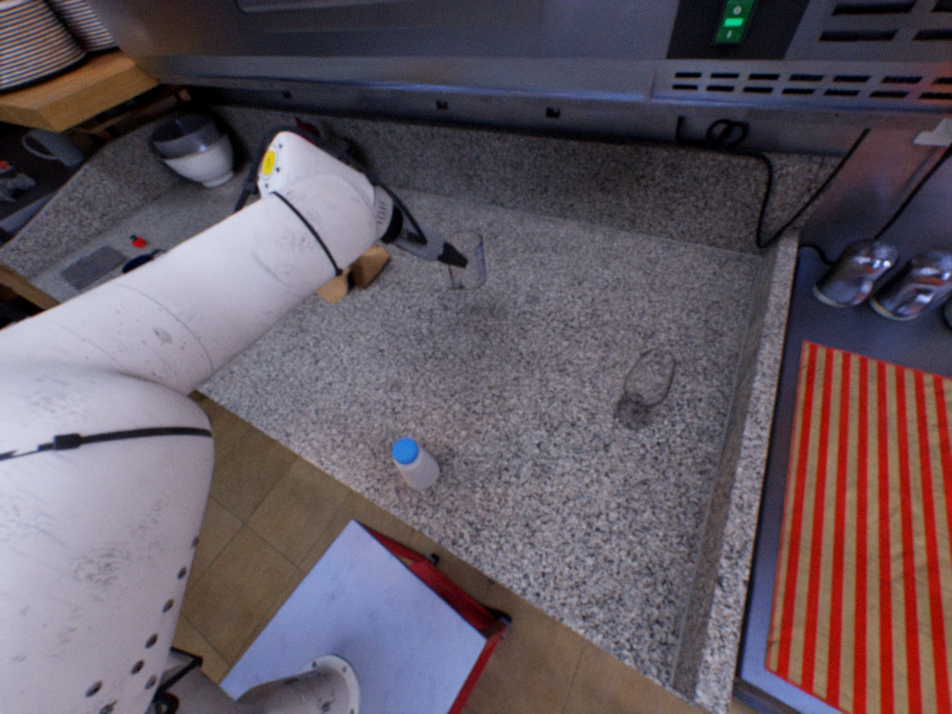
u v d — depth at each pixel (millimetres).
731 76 492
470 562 528
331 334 836
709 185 723
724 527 448
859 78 394
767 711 780
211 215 1250
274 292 271
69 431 145
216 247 252
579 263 851
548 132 822
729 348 666
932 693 391
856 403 576
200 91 1343
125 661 167
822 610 442
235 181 1378
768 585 464
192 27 763
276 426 713
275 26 660
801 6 356
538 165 869
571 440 610
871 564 460
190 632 1294
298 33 651
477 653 577
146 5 780
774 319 601
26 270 1159
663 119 710
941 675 398
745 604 467
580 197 878
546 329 753
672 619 459
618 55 454
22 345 181
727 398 613
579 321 753
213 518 1526
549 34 472
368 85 683
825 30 360
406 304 857
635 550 507
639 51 441
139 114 1546
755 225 737
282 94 1154
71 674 148
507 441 626
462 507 574
